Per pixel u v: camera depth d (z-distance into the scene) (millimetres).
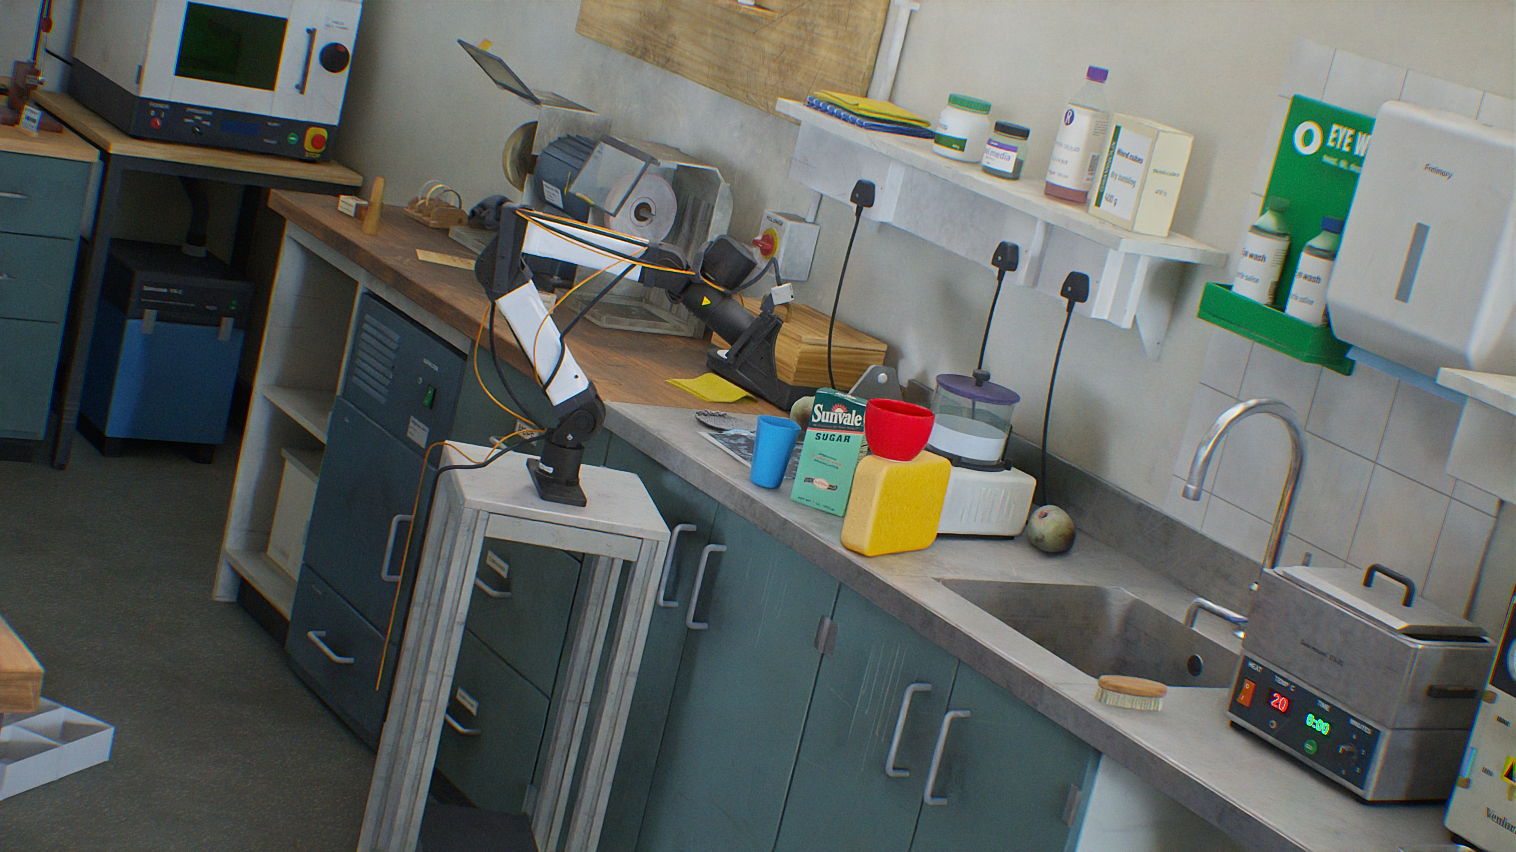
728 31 5359
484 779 4790
